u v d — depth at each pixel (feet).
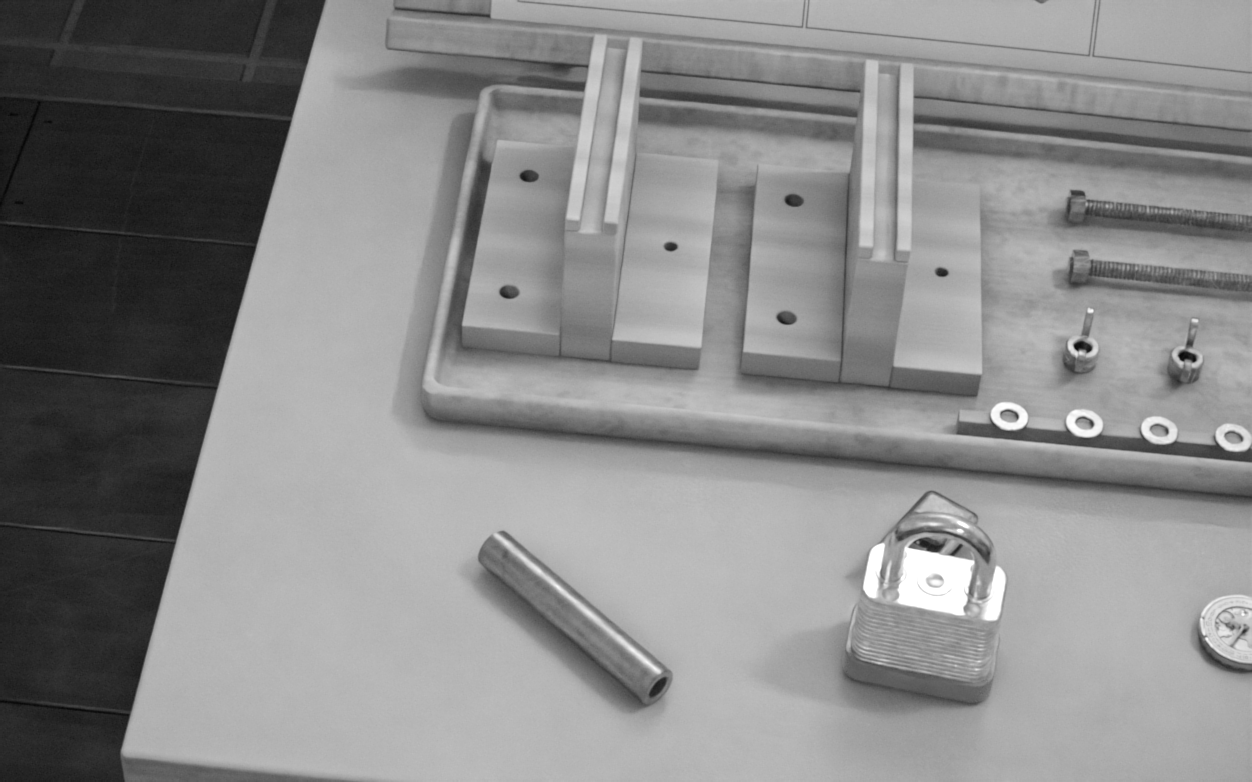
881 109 2.752
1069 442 2.662
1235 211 2.936
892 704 2.444
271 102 6.876
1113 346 2.773
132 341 6.251
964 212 2.860
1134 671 2.484
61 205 6.573
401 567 2.530
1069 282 2.839
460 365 2.705
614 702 2.430
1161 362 2.760
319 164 2.932
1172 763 2.410
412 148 2.959
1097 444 2.661
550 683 2.442
